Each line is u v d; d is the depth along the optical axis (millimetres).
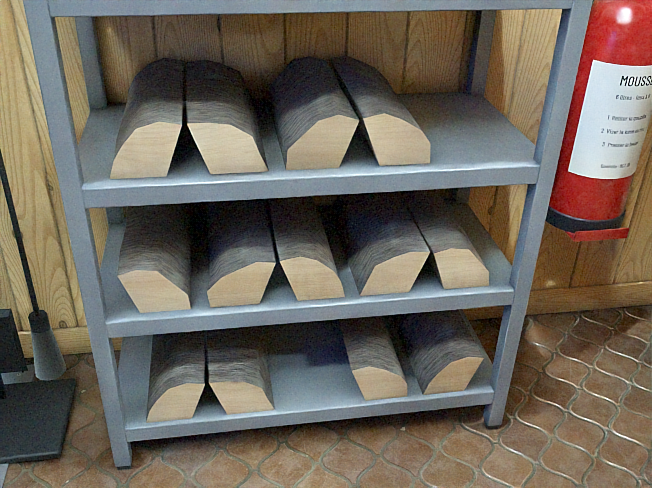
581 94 1225
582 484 1230
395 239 1146
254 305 1109
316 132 984
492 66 1312
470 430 1334
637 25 1133
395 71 1286
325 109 1007
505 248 1541
